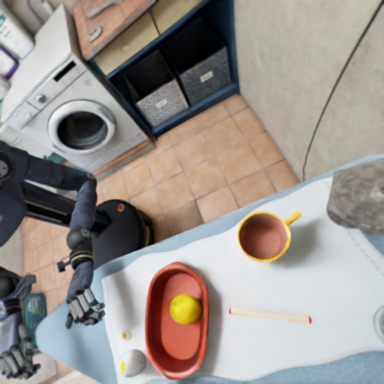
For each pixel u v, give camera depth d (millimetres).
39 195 948
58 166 696
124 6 871
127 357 434
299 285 361
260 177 1243
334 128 660
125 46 952
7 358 411
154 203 1585
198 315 399
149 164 1692
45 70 963
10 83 1195
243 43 1001
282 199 410
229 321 408
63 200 1092
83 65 962
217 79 1326
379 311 291
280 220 323
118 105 1246
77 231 551
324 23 544
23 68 1143
